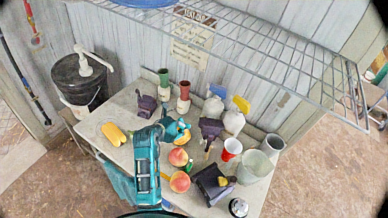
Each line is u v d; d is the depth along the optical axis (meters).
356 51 0.517
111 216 1.397
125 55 1.159
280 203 1.643
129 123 0.930
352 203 1.704
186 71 0.970
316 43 0.572
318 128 2.328
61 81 0.921
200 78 0.949
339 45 0.543
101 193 1.495
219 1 0.667
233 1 0.641
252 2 0.610
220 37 0.756
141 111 0.946
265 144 0.831
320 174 1.891
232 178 0.704
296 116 0.781
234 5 0.648
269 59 0.704
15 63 0.999
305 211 1.616
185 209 0.712
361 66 0.534
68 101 1.054
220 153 0.893
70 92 0.974
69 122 1.200
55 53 1.285
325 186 1.804
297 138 0.849
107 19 1.040
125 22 0.983
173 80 1.067
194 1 0.716
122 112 0.967
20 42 1.024
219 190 0.729
